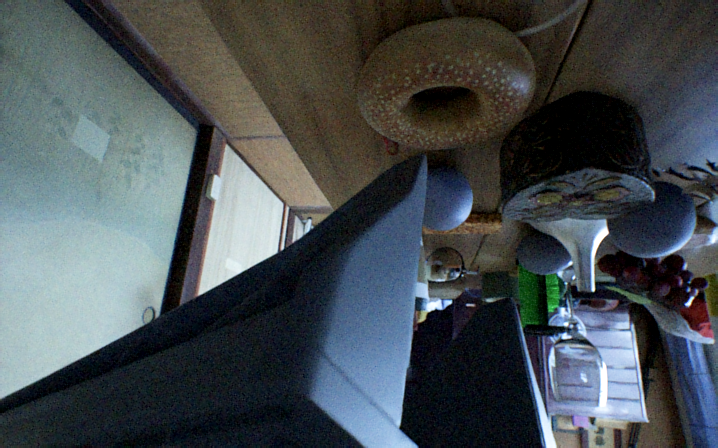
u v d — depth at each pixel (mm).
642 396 3879
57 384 88
